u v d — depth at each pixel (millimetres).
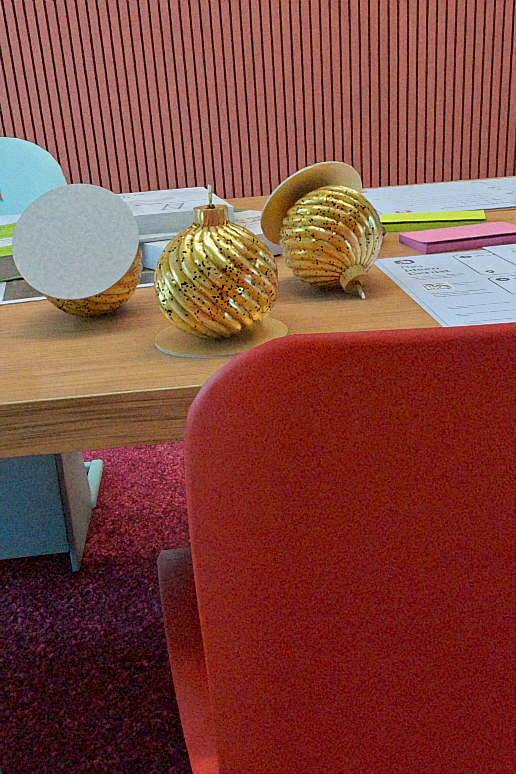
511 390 280
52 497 1522
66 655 1344
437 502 304
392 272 722
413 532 313
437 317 578
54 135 2209
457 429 286
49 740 1165
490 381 277
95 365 527
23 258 595
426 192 1211
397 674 364
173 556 781
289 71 2195
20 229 602
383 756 402
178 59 2159
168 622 677
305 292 678
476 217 919
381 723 387
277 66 2188
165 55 2152
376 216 650
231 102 2211
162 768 1105
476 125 2294
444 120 2287
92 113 2196
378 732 391
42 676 1295
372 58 2202
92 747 1148
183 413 484
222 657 363
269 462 293
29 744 1165
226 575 330
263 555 321
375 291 665
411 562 322
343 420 283
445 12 2176
